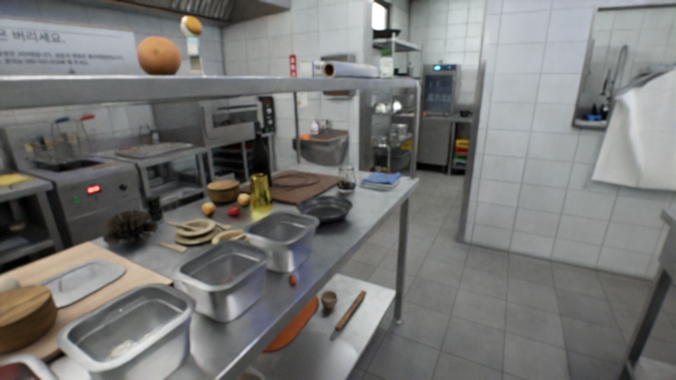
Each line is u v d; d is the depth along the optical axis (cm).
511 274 225.7
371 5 262.4
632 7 183.1
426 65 456.6
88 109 236.6
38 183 164.8
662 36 361.3
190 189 256.6
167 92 40.2
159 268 81.6
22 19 31.5
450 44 477.1
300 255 81.3
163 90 39.7
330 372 128.0
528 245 247.5
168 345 49.2
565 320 180.0
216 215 115.0
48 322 55.7
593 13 188.2
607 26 383.6
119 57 40.5
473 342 166.7
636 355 127.9
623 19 374.2
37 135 200.1
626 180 199.0
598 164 201.6
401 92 511.5
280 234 91.9
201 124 255.3
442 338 170.0
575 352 157.8
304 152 286.7
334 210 116.9
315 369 129.5
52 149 206.6
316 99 301.2
